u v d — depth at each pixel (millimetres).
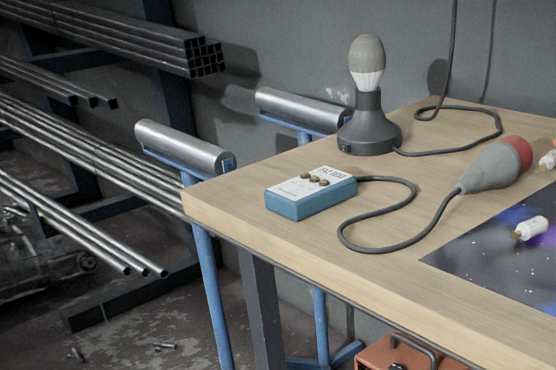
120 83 2317
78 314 2025
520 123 1141
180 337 1993
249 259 1020
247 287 1064
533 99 1187
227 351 1499
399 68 1378
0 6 2141
